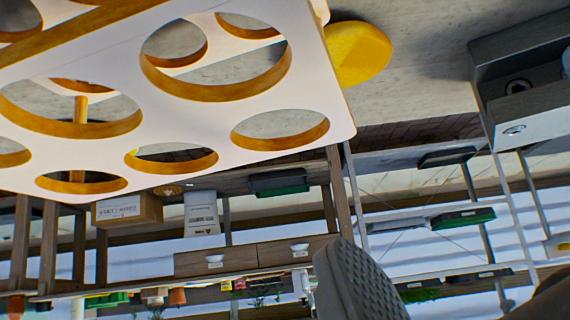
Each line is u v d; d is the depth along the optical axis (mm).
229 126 133
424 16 219
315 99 122
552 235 2515
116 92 211
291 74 106
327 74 108
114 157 146
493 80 265
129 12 77
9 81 92
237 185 2422
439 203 2751
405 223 2310
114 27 79
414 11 214
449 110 357
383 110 338
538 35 229
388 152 2388
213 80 256
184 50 221
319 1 163
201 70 243
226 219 2789
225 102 116
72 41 81
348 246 131
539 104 221
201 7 77
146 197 2278
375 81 286
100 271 2567
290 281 2548
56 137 124
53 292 1987
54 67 89
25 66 87
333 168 2111
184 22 199
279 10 81
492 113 232
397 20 220
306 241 1980
